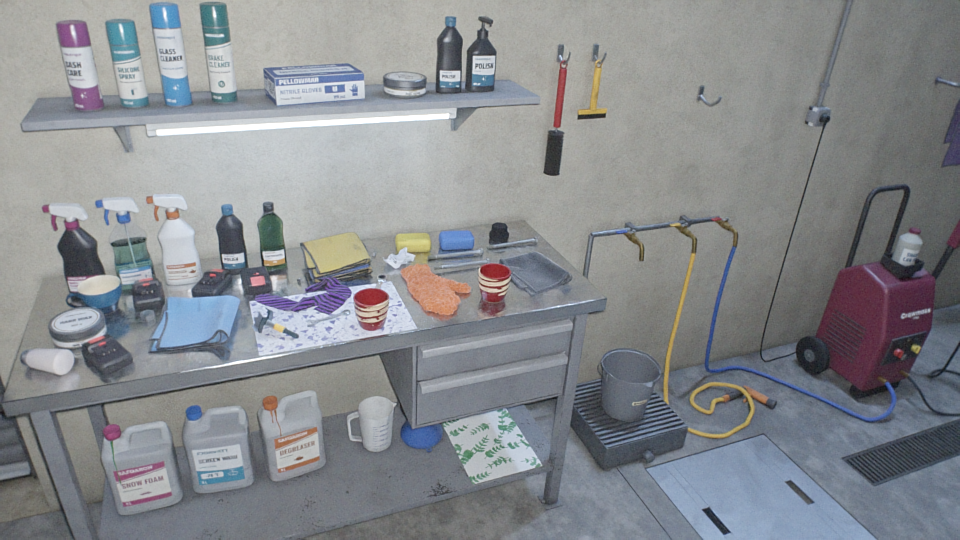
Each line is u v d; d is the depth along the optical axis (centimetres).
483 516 228.5
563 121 223.4
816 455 264.0
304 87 168.4
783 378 308.3
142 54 167.4
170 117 156.6
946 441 275.5
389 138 203.0
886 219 316.6
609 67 220.3
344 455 223.0
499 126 215.3
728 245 283.0
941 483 253.7
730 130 253.1
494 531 223.2
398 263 199.0
